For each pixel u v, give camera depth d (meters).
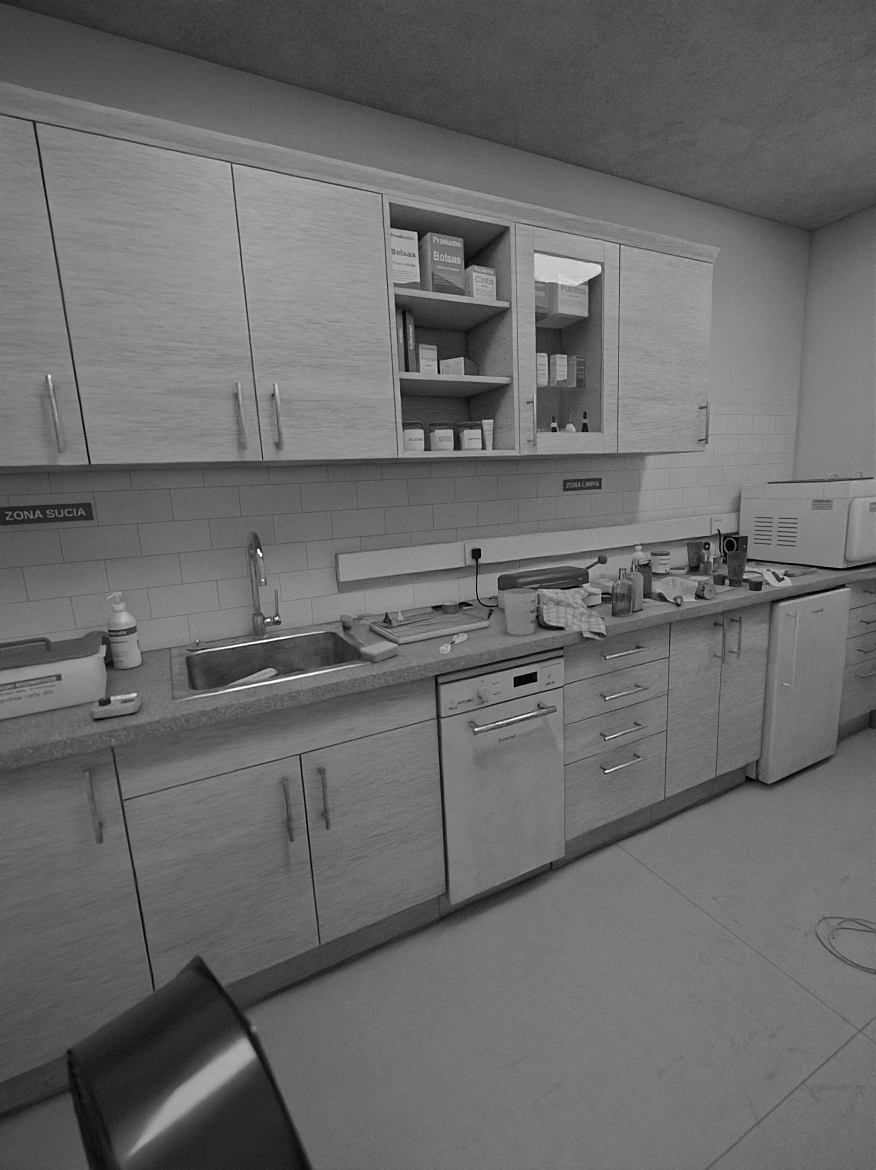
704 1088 1.223
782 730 2.300
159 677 1.439
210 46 1.501
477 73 1.647
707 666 2.069
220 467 1.698
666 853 1.987
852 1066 1.253
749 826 2.115
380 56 1.564
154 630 1.691
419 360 1.813
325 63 1.580
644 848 2.019
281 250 1.410
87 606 1.600
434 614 1.943
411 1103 1.221
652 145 2.049
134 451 1.323
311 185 1.420
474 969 1.550
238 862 1.335
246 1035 0.781
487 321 1.877
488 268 1.743
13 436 1.213
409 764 1.521
